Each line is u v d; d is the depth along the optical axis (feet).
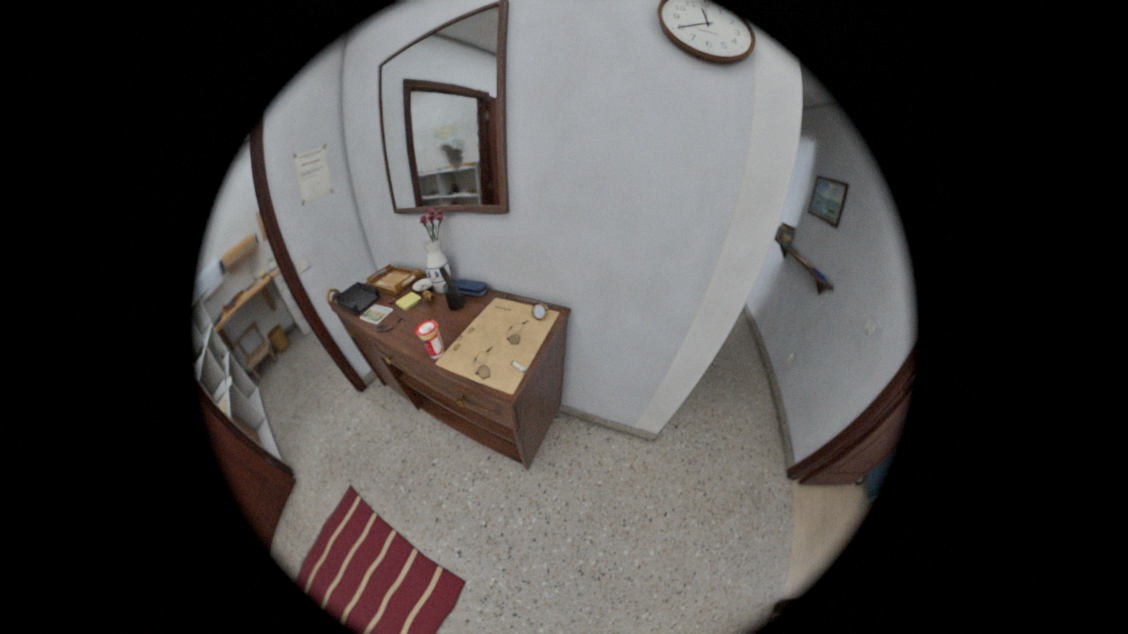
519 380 2.099
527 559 2.532
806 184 3.619
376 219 3.390
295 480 2.420
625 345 3.024
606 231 2.219
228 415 1.345
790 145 0.927
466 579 2.148
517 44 1.170
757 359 5.790
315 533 1.827
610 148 1.689
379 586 1.598
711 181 1.511
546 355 2.648
